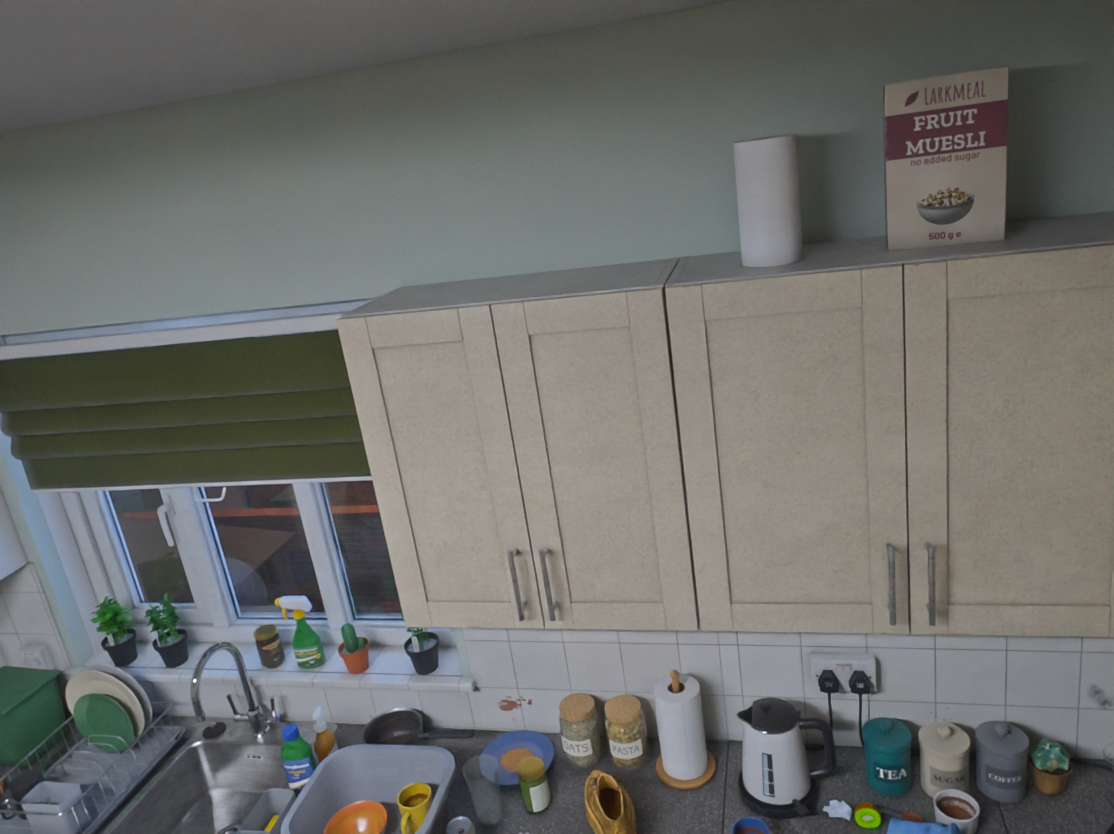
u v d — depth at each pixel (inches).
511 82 68.67
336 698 95.29
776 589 64.44
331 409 83.05
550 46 67.05
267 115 74.53
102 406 90.59
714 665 82.16
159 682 101.11
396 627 97.52
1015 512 58.22
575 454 64.64
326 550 95.61
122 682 95.97
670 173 68.11
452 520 69.28
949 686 77.07
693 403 60.81
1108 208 61.74
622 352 61.03
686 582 65.80
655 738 86.50
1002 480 57.70
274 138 75.09
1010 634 61.00
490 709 90.58
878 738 74.78
